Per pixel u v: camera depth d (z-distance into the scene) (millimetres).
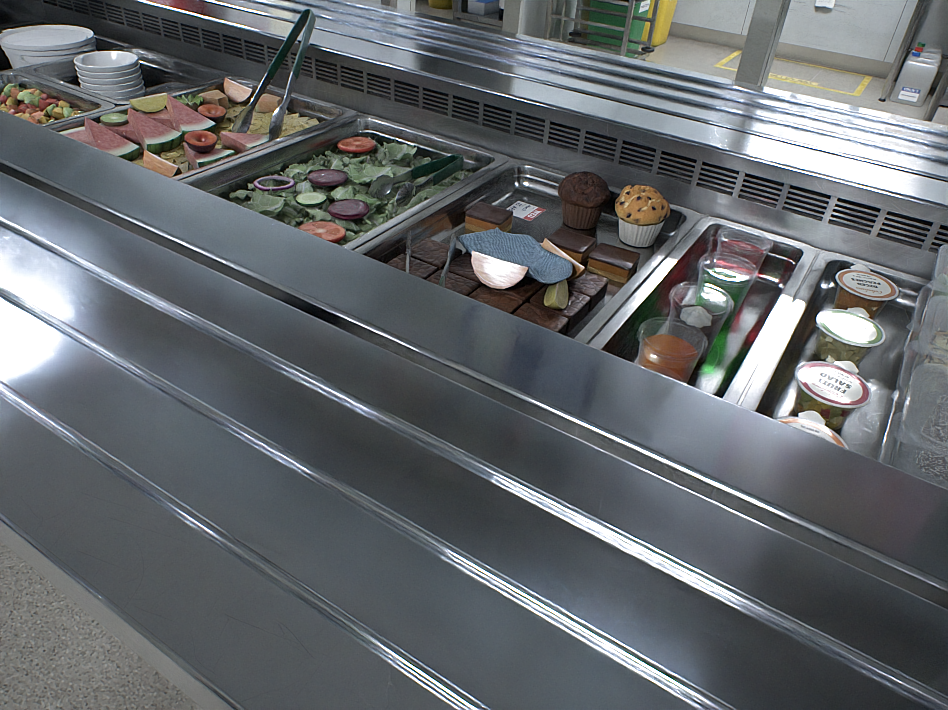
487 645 367
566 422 517
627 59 1349
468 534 423
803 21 4869
